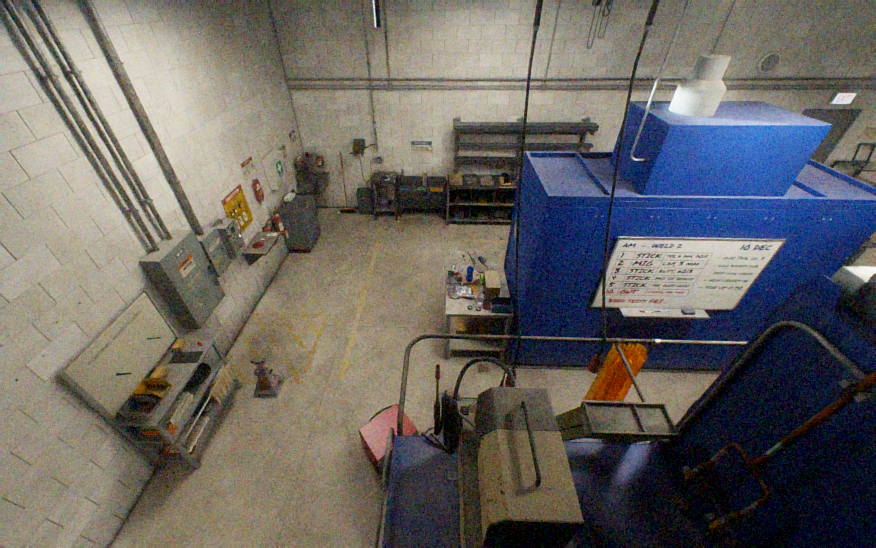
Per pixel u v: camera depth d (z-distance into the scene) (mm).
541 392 1326
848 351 1021
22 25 2277
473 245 6678
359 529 3131
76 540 2760
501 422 1235
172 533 3119
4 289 2273
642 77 6045
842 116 6301
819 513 1090
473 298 4217
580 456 1847
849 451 1014
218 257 4228
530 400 1301
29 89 2390
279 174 5778
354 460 3598
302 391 4233
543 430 1212
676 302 3691
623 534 1579
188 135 3896
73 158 2684
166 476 3491
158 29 3459
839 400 975
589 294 3698
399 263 6246
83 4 2737
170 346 3691
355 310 5319
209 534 3111
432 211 7745
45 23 2425
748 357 1327
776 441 1233
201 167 4118
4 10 2246
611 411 1617
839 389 1042
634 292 3628
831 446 1061
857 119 6321
